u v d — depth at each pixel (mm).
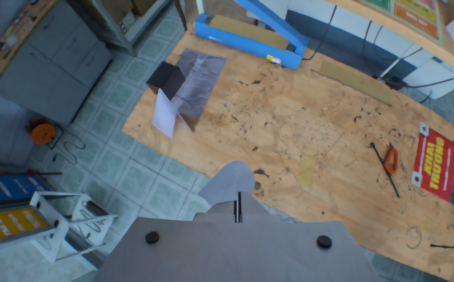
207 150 578
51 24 1001
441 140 536
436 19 222
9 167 1302
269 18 504
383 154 541
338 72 622
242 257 64
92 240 1243
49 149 1545
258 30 604
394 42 593
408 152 536
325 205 517
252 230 78
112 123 1563
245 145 575
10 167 1314
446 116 1400
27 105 1083
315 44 1141
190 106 619
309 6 657
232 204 118
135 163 1460
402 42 573
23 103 1048
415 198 497
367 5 230
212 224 82
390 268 1135
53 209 882
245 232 77
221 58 660
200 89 632
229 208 113
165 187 1400
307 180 538
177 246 69
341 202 516
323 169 543
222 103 615
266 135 580
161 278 55
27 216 768
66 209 1392
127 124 617
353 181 528
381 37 609
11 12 907
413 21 220
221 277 56
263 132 582
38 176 1197
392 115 572
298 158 556
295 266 59
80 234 1329
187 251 67
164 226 80
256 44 610
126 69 1701
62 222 861
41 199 899
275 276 56
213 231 78
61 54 1182
